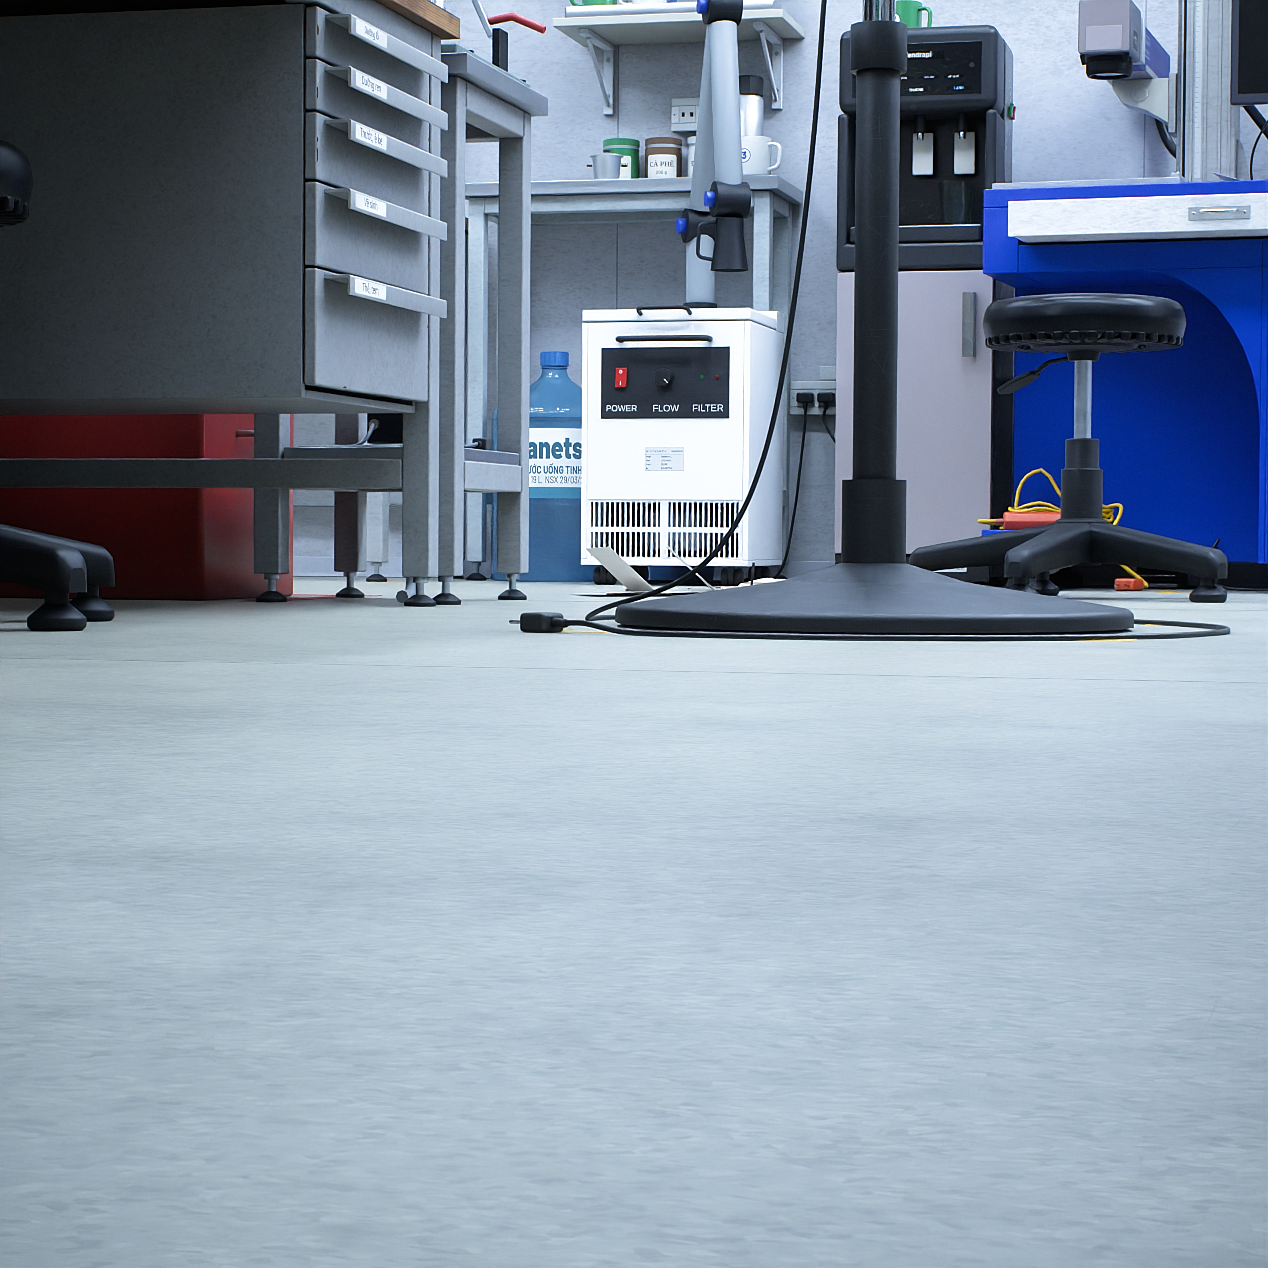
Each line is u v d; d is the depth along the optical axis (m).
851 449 5.518
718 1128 0.448
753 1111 0.461
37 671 1.904
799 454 5.987
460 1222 0.385
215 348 3.315
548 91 6.104
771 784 1.073
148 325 3.336
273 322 3.295
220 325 3.312
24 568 2.691
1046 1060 0.509
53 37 3.356
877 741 1.305
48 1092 0.473
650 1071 0.495
